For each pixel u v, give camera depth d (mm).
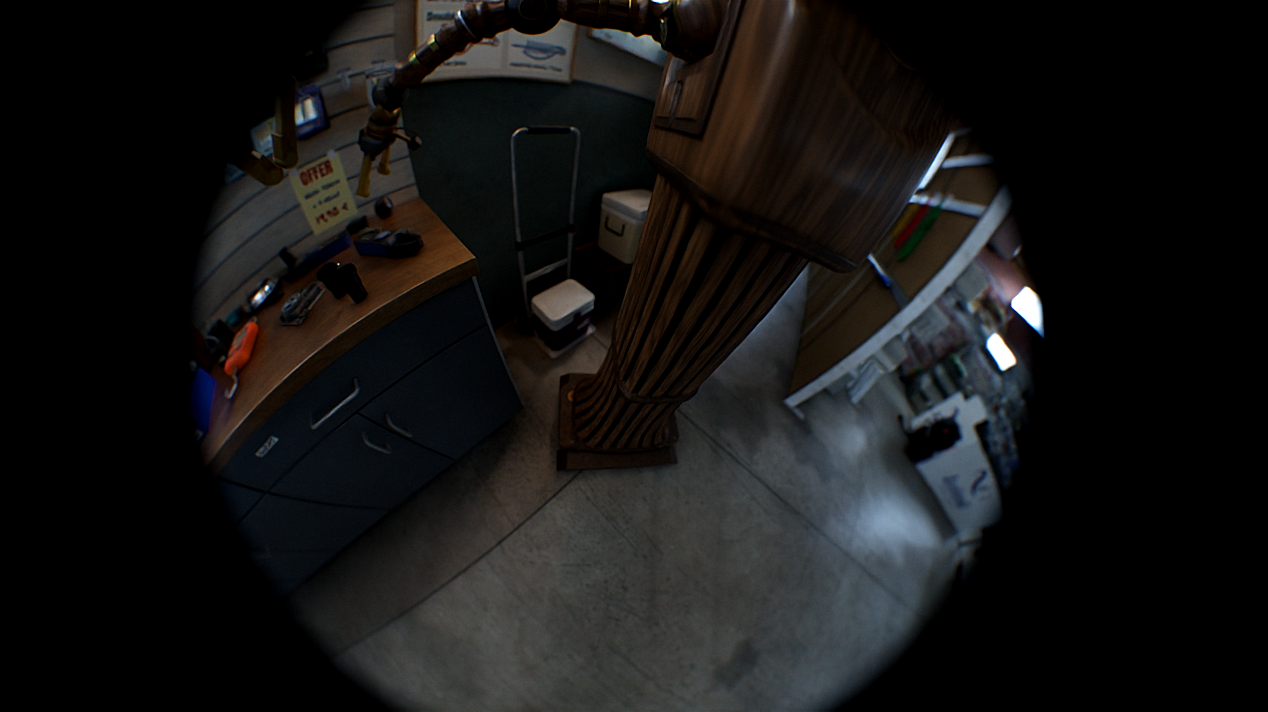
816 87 58
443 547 639
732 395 1352
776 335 1803
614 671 415
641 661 454
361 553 467
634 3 120
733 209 144
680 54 128
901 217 774
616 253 1356
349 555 430
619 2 119
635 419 653
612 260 1367
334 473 310
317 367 207
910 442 1195
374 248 324
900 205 102
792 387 1403
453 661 308
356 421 334
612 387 648
